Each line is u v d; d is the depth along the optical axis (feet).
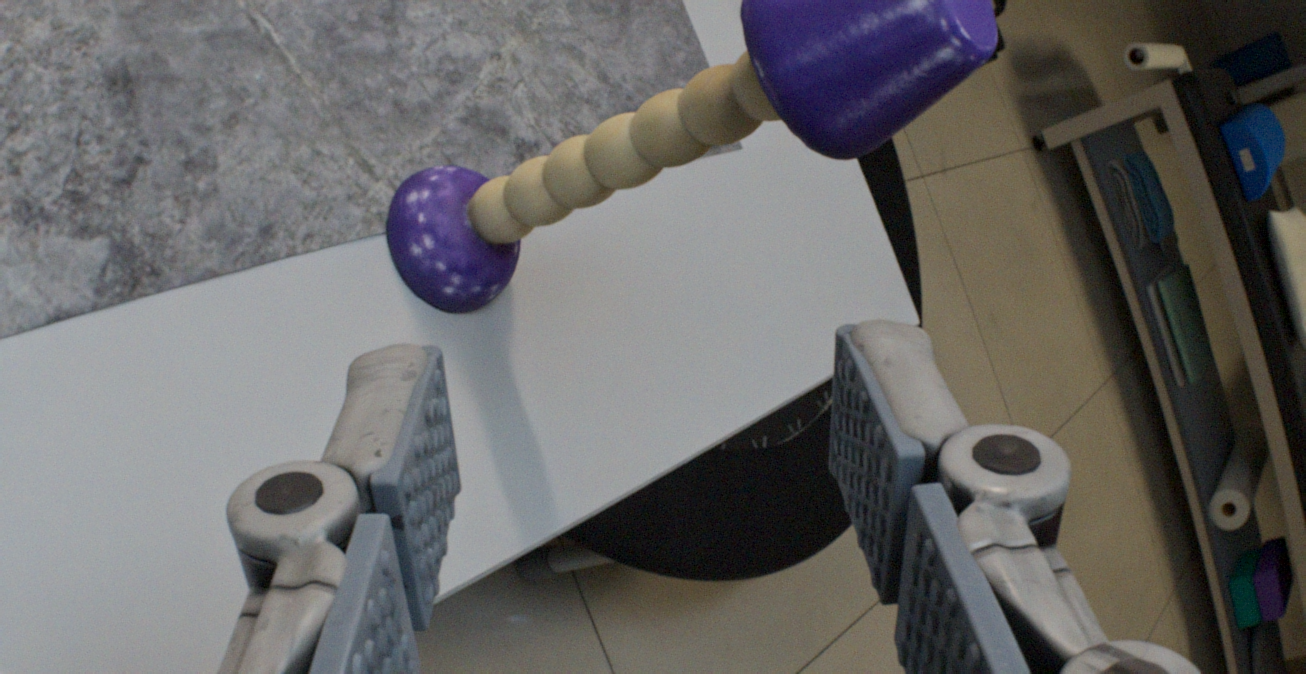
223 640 0.773
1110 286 9.410
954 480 0.410
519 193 0.936
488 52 1.152
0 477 0.675
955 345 6.843
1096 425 8.288
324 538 0.393
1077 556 7.423
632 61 1.327
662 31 1.390
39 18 0.775
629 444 1.149
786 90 0.714
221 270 0.858
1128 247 8.818
